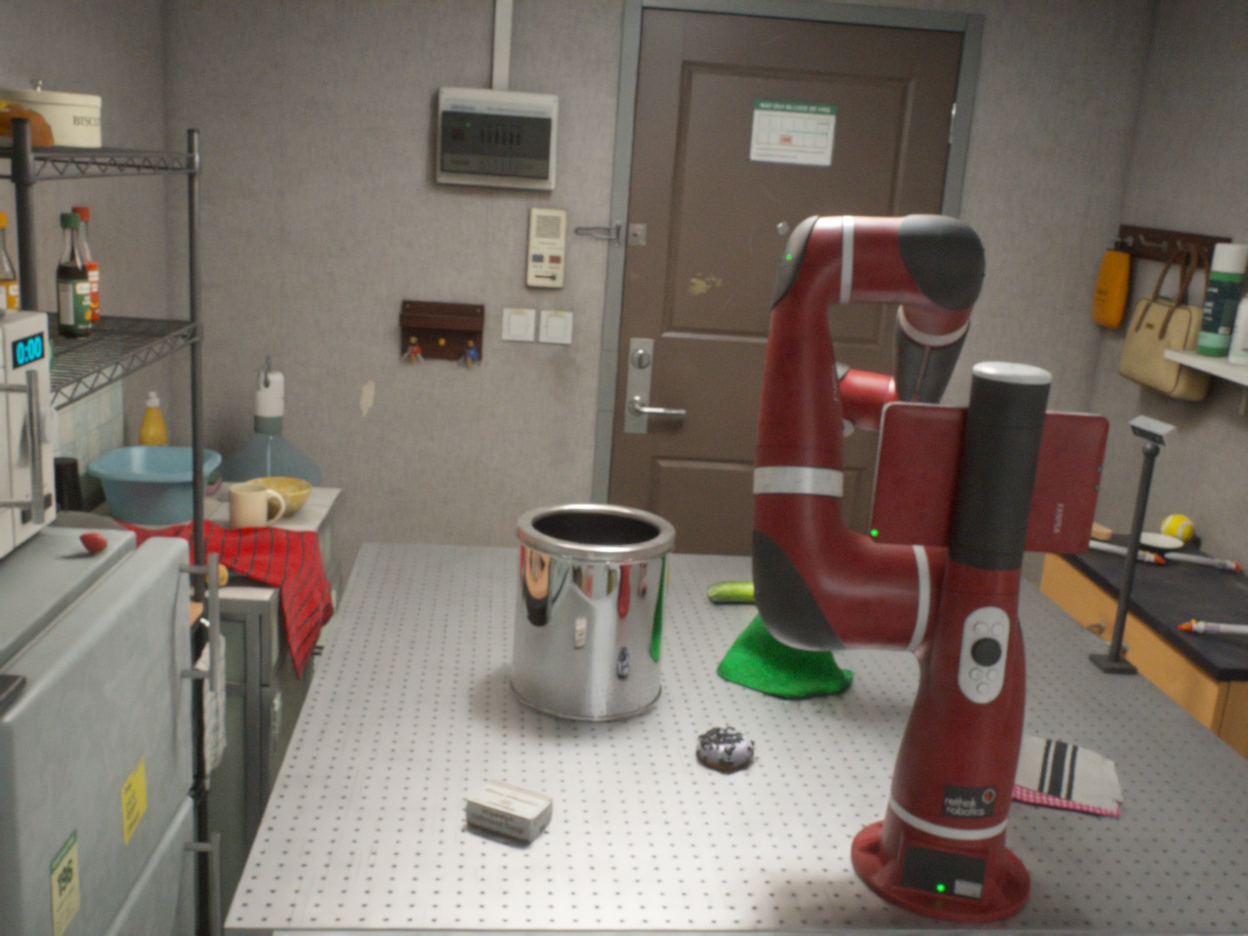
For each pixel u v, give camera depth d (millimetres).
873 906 1388
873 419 1821
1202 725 1929
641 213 3226
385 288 3243
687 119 3175
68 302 1841
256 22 3068
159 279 3135
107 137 2726
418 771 1614
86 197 2626
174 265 3205
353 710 1773
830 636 1414
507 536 3424
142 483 2591
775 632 1437
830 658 1957
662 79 3146
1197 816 1644
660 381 3338
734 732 1720
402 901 1335
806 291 1444
